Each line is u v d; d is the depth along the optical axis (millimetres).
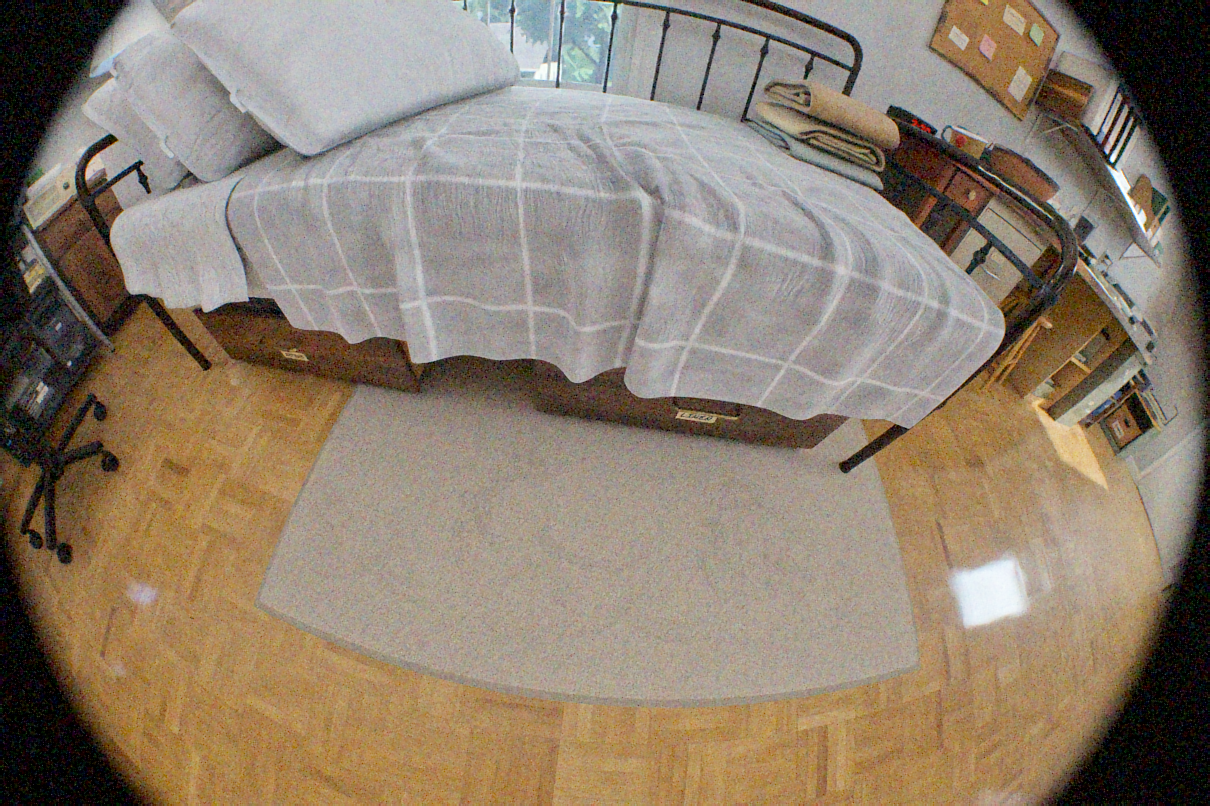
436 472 680
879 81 748
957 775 298
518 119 517
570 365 482
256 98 264
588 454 751
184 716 252
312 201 330
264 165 360
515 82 790
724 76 882
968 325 361
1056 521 729
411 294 410
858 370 460
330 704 384
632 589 588
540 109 590
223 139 329
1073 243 230
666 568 618
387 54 357
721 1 684
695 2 701
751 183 414
